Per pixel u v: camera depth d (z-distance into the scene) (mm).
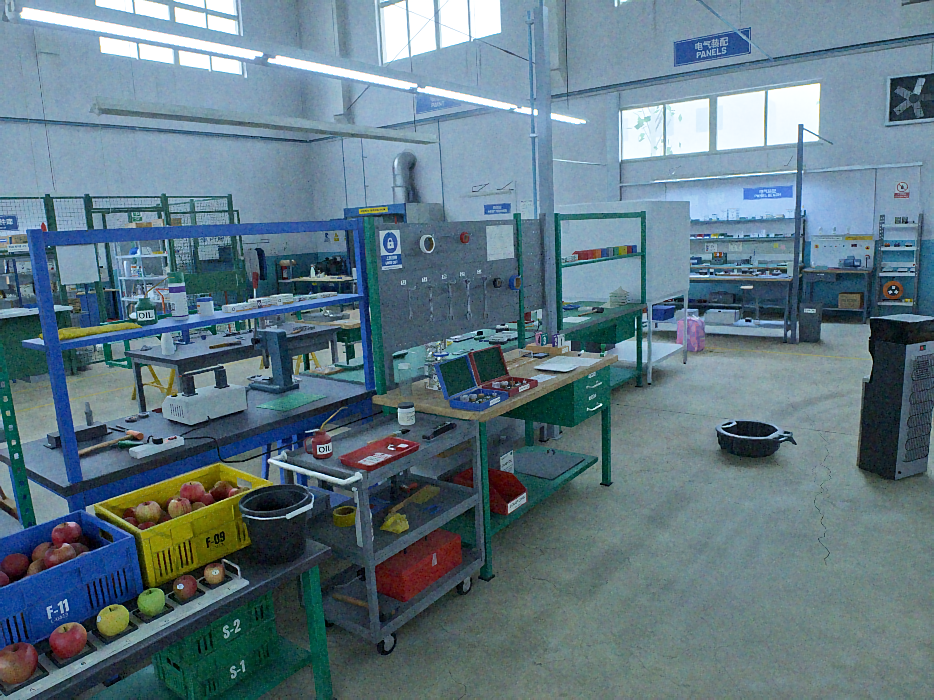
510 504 3433
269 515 2041
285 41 16294
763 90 10514
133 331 2415
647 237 6345
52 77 12114
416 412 3191
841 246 10020
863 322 9514
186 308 2701
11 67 11543
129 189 13494
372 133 6414
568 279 6956
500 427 4843
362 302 3351
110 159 13128
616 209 6486
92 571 1824
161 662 2177
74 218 12667
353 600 2666
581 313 5918
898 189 9549
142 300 2572
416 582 2727
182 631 1786
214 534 2137
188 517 2051
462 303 3823
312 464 2486
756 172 10101
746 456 4503
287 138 16596
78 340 2255
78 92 12516
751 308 10328
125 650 1680
